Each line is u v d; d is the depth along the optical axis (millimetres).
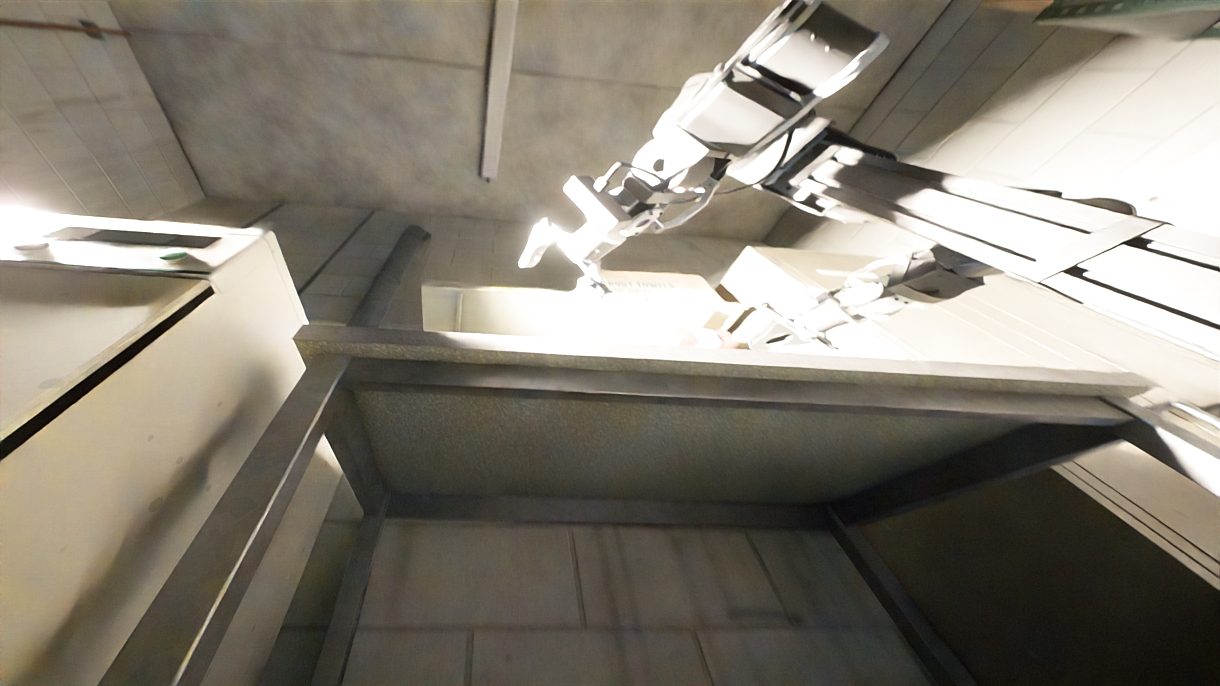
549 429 600
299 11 1696
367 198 2387
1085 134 1255
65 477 235
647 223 468
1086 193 1239
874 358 501
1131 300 229
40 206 1506
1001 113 1470
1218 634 470
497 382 438
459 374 444
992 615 664
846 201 416
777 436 621
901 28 1747
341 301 1541
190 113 2012
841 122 2054
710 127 345
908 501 737
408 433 610
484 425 589
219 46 1792
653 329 1369
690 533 870
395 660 640
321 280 1664
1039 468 586
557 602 732
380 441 632
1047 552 611
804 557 848
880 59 1838
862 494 822
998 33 1507
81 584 254
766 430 605
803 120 346
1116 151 1188
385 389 434
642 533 860
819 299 667
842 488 814
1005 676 641
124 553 284
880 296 571
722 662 678
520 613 712
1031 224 281
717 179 418
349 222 2258
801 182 480
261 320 432
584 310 1293
